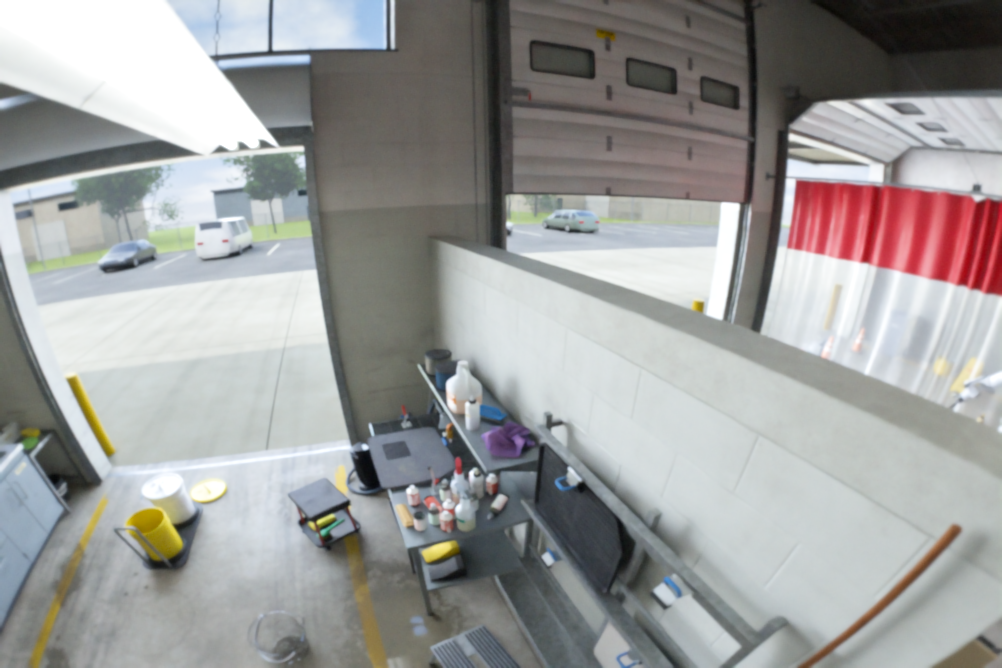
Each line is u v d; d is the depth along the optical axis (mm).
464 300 2596
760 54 3509
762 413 765
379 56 2550
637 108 3266
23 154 1645
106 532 2402
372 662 1727
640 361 1133
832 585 580
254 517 2815
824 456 629
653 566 1148
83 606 1705
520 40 2734
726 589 855
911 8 2372
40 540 2012
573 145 3227
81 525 2410
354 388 3509
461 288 2612
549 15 2705
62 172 2050
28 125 1538
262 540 2589
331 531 2653
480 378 2547
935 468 430
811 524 647
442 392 2400
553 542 1500
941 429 470
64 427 2647
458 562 2080
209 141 1507
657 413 1091
